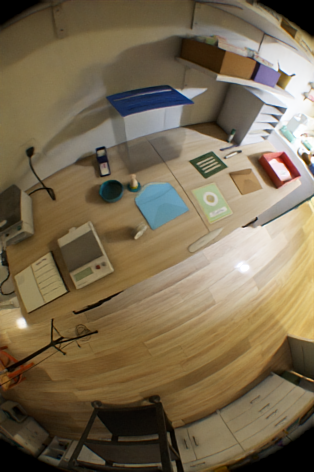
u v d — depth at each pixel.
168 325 1.207
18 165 0.426
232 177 0.571
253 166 0.601
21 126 0.308
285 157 0.610
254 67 0.222
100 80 0.313
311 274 1.301
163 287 1.304
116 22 0.126
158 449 0.287
